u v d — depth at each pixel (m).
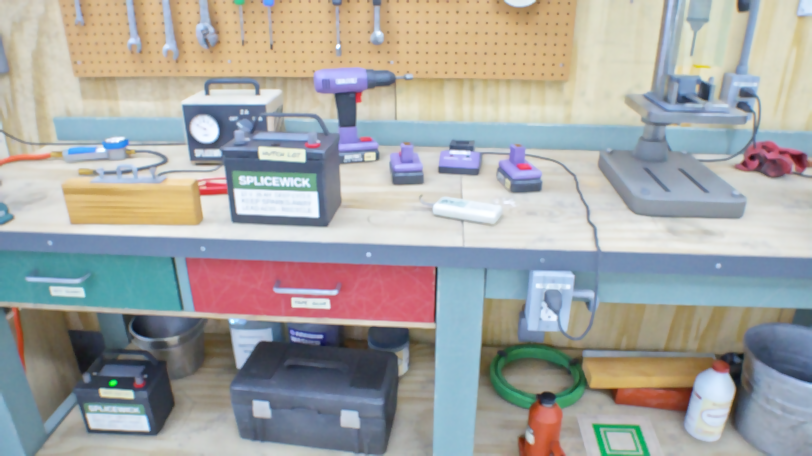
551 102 1.551
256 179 1.060
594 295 0.985
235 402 1.409
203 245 1.049
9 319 1.585
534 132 1.556
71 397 1.631
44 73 1.621
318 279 1.104
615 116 1.553
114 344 1.855
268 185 1.062
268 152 1.033
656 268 1.000
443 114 1.587
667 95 1.165
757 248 1.002
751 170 1.414
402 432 1.494
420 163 1.298
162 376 1.504
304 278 1.105
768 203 1.205
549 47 1.461
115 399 1.422
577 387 1.589
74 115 1.667
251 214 1.090
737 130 1.511
